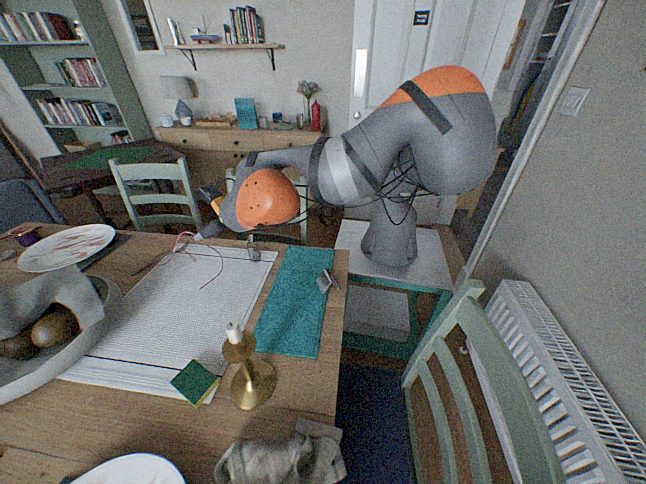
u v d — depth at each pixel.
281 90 2.287
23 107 2.766
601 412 0.619
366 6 1.537
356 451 0.642
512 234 1.150
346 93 2.225
